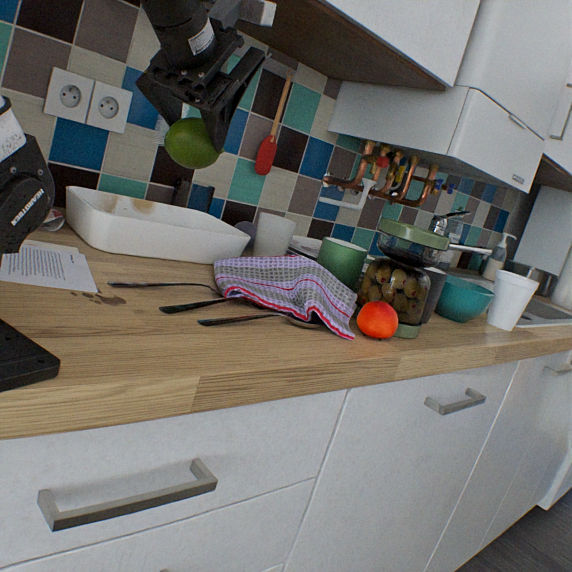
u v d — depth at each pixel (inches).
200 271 30.55
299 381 21.01
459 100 40.76
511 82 42.89
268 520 24.57
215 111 20.65
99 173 37.45
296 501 25.68
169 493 17.22
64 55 33.15
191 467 19.47
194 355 18.50
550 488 78.35
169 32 19.14
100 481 16.88
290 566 27.81
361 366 23.84
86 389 14.42
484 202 78.53
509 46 40.85
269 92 45.00
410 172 55.56
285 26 35.54
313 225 54.65
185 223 38.28
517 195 85.61
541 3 42.23
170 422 18.08
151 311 21.58
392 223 28.82
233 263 30.44
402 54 34.78
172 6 18.11
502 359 36.34
